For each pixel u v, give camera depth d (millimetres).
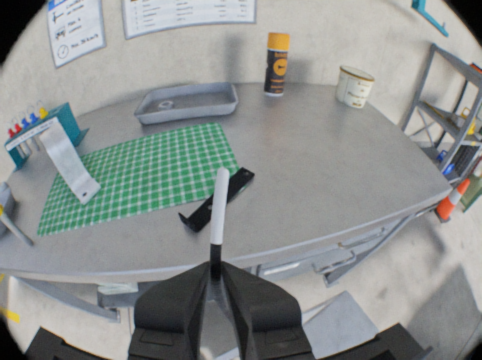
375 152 410
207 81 624
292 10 466
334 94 637
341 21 501
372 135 462
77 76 431
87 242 233
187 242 252
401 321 813
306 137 423
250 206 295
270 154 376
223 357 618
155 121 439
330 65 654
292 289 1018
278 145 396
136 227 260
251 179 331
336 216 288
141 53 475
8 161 465
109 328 758
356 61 645
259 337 57
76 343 619
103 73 471
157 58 508
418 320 786
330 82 716
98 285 719
